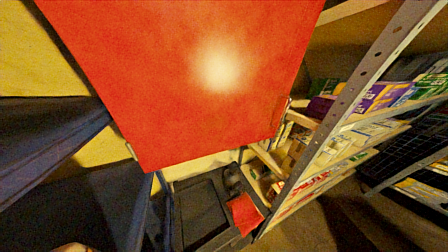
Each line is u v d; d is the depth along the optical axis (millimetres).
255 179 909
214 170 894
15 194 125
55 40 332
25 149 146
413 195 1090
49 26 320
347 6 283
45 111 254
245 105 336
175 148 309
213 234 551
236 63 260
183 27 191
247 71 281
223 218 608
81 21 152
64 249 181
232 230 568
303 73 807
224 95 289
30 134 174
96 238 312
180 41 199
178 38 195
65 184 446
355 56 959
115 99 202
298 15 265
